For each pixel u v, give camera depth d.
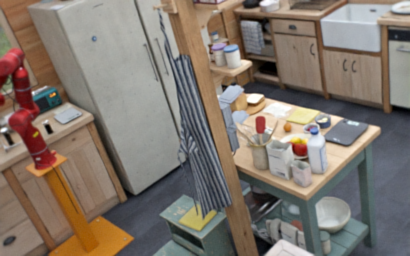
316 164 2.058
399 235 2.745
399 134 3.639
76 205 3.128
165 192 3.739
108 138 3.488
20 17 3.369
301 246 2.441
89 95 3.289
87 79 3.169
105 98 3.304
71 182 3.385
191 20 1.867
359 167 2.425
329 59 4.110
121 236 3.366
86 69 3.144
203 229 2.532
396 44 3.537
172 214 2.717
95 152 3.456
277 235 2.590
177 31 1.893
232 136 2.215
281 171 2.102
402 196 3.026
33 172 2.872
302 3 4.302
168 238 3.236
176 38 1.928
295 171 2.022
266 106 2.793
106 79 3.269
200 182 2.234
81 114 3.361
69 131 3.233
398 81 3.700
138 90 3.480
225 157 2.231
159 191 3.772
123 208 3.688
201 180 2.238
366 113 4.034
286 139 2.334
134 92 3.460
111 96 3.334
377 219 2.902
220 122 2.142
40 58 3.549
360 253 2.699
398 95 3.771
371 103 4.092
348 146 2.219
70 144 3.297
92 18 3.075
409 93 3.679
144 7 3.323
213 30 4.673
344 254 2.504
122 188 3.720
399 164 3.318
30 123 2.748
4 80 2.583
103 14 3.121
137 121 3.550
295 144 2.267
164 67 3.588
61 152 3.266
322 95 4.517
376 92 3.898
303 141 2.242
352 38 3.788
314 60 4.259
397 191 3.079
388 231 2.793
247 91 5.036
